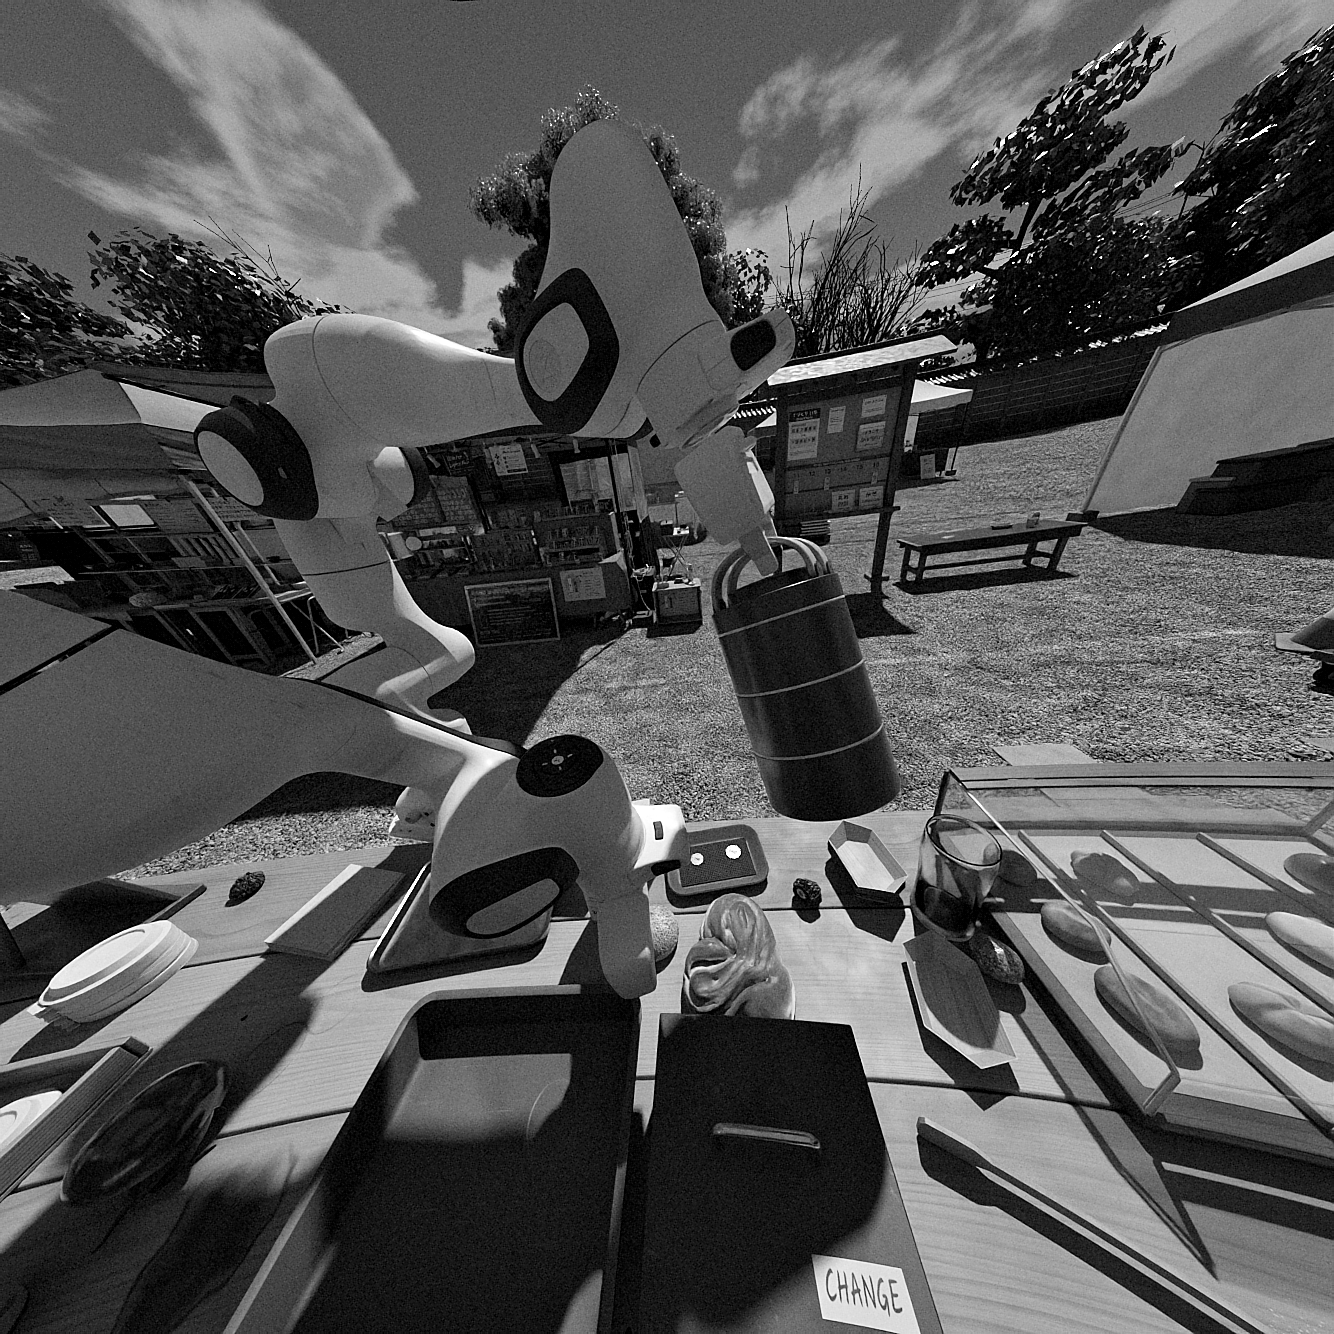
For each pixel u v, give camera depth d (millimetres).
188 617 4144
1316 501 4937
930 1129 404
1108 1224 386
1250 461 4860
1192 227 23597
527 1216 403
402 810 806
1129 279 20685
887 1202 337
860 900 601
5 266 23325
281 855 1960
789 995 485
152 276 20777
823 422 3977
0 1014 661
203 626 4134
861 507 4163
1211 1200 399
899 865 596
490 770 383
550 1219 399
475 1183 423
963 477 11671
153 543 4630
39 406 3826
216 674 218
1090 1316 358
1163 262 22209
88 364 2396
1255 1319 353
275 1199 448
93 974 605
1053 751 1974
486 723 2772
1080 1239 380
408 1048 492
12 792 165
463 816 342
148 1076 555
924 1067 453
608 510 5857
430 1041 515
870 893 575
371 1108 451
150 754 184
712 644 3530
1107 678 2464
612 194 285
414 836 800
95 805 177
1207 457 5499
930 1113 428
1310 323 4980
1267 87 22013
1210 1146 420
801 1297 312
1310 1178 412
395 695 644
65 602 4248
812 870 648
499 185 16182
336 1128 476
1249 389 5208
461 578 3960
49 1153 520
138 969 624
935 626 3336
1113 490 5656
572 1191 409
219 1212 451
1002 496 8304
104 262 18821
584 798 315
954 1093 438
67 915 763
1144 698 2275
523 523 4105
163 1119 464
